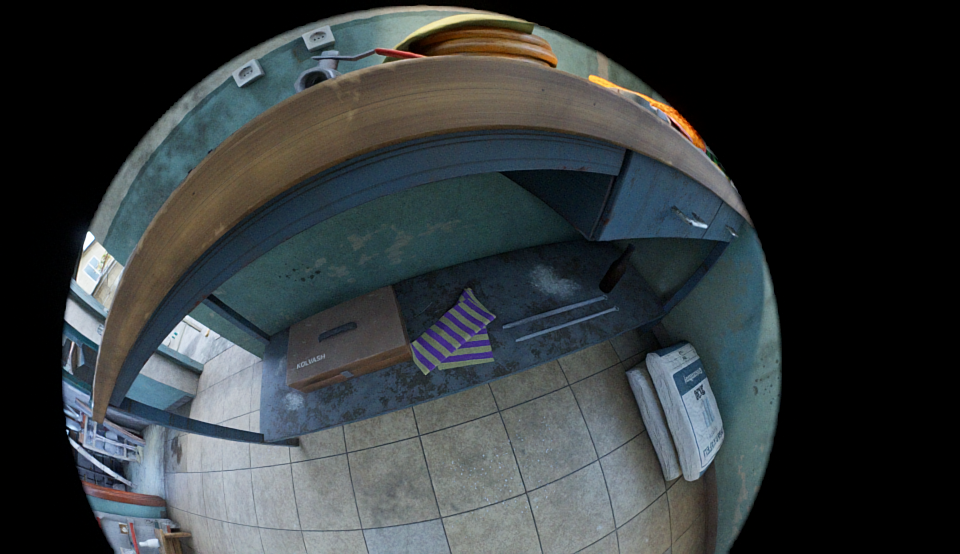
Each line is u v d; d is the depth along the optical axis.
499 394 0.798
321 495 0.760
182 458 0.992
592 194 0.146
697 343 0.460
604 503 0.538
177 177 0.195
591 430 0.662
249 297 0.706
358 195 0.112
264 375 0.800
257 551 0.668
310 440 0.869
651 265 0.613
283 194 0.093
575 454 0.645
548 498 0.607
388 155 0.092
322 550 0.657
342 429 0.863
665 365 0.467
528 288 0.708
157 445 1.138
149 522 0.551
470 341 0.665
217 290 0.604
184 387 1.091
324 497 0.755
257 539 0.698
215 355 1.309
